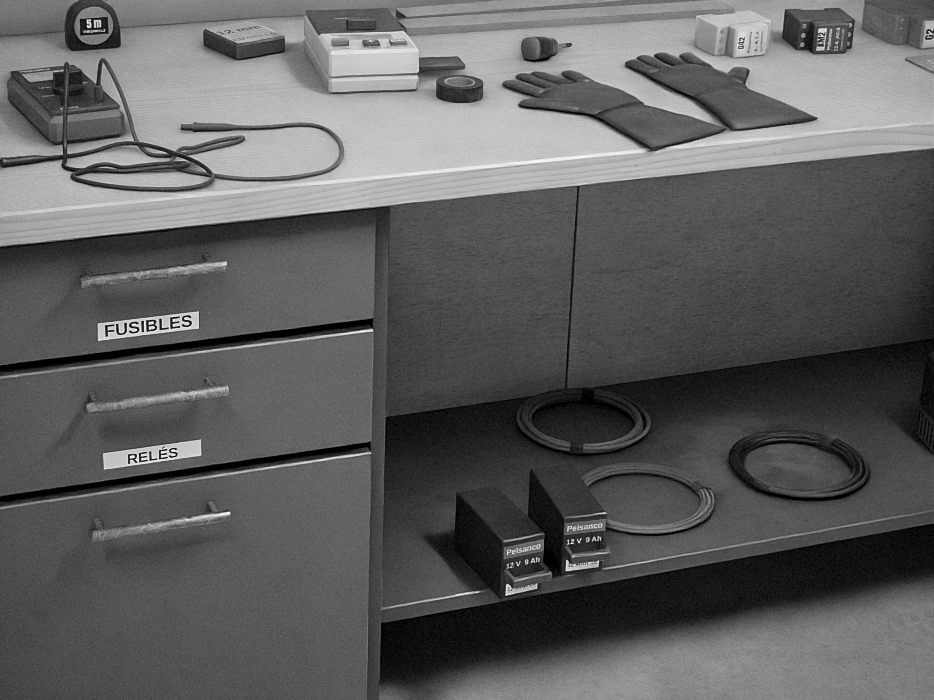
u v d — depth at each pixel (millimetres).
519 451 3247
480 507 2885
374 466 2628
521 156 2489
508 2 3083
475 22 2976
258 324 2463
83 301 2366
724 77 2780
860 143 2646
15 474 2423
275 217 2380
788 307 3615
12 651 2519
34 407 2397
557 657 3122
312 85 2715
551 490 2938
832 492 3131
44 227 2278
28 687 2548
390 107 2643
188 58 2804
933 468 3247
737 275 3546
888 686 3084
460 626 3191
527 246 3364
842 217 3579
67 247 2332
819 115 2679
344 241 2461
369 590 2704
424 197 2440
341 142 2496
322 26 2759
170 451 2487
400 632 3169
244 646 2644
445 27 2956
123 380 2426
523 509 3077
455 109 2645
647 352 3540
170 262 2387
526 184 2485
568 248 3395
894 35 2986
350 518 2625
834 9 2992
